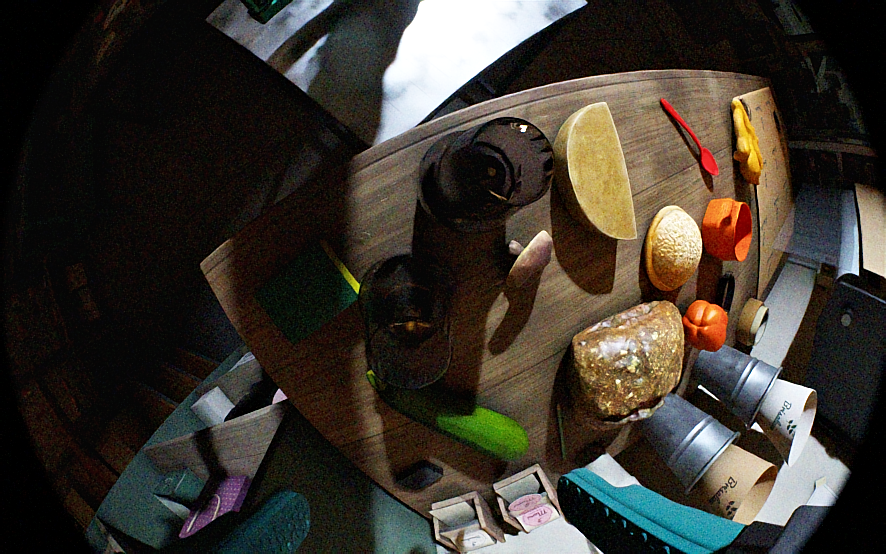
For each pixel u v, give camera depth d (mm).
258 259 200
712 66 989
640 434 359
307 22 256
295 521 54
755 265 316
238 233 191
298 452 236
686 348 315
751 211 277
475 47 311
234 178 906
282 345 223
